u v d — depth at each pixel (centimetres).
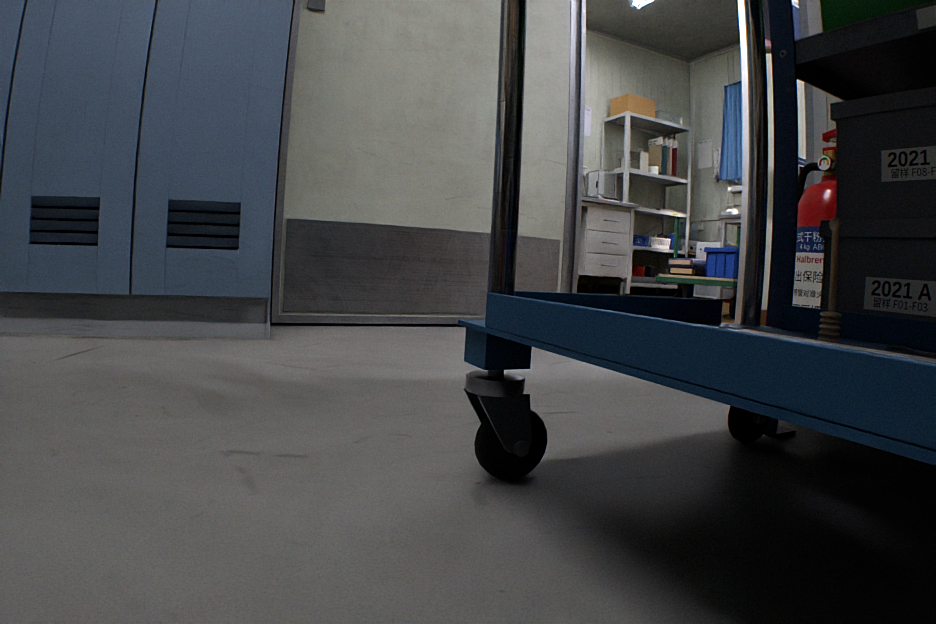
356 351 111.5
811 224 80.0
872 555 30.9
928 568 27.9
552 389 85.1
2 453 40.6
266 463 47.3
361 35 146.1
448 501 42.1
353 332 140.6
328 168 146.6
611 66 528.7
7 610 21.3
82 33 98.7
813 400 17.4
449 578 30.8
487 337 43.4
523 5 43.0
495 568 32.2
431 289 161.7
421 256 159.5
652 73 547.0
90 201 104.2
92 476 39.5
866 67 58.4
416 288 159.8
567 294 50.5
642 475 48.7
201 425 56.1
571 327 32.0
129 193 106.4
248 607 26.1
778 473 48.4
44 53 96.3
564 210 178.2
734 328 48.8
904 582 26.9
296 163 143.0
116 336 109.2
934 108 43.9
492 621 26.6
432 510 40.3
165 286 110.9
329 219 148.1
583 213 464.5
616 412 72.0
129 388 68.1
